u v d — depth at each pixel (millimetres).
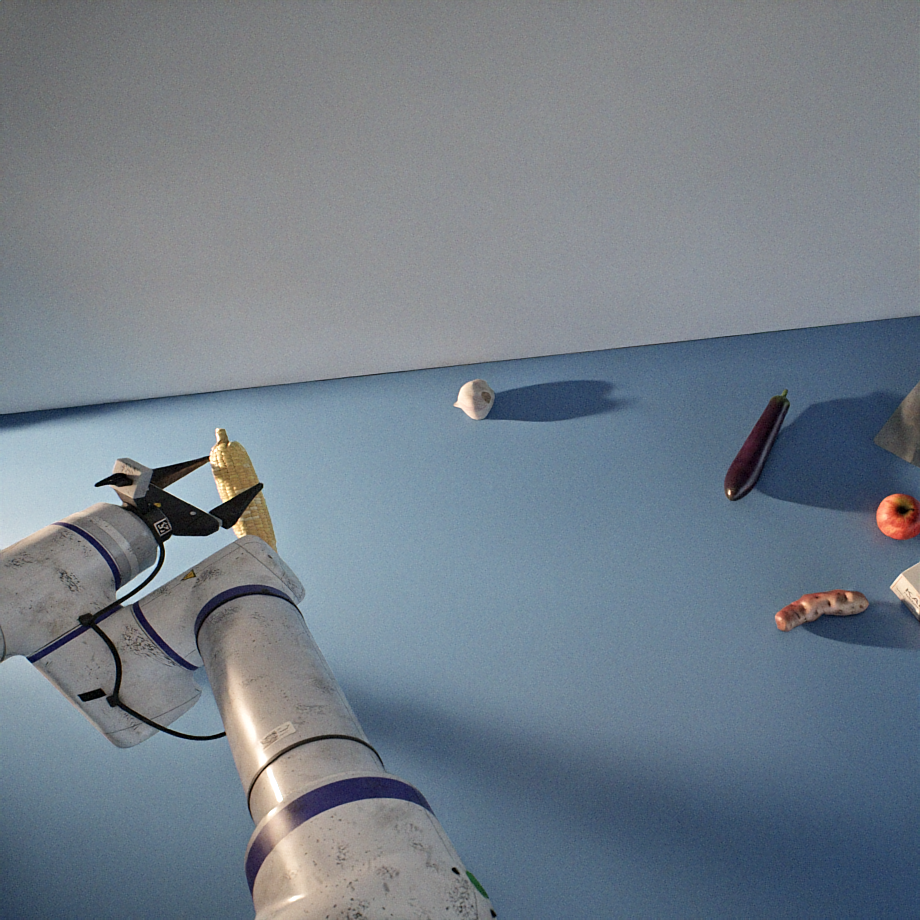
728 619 1409
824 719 1350
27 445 1517
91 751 1326
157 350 1427
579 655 1386
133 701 987
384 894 571
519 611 1412
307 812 645
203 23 919
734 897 1255
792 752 1332
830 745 1336
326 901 572
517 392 1562
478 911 597
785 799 1306
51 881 1257
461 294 1395
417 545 1453
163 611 999
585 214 1262
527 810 1298
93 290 1275
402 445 1521
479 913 596
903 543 1459
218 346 1438
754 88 1092
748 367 1584
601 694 1363
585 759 1326
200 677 1369
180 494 1484
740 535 1463
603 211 1261
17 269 1216
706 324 1563
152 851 1273
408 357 1539
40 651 963
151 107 1005
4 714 1345
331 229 1224
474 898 602
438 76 1016
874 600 1422
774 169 1227
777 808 1301
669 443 1526
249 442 1522
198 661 1024
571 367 1582
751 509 1480
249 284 1308
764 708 1356
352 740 753
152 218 1162
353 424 1536
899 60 1080
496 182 1182
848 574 1438
